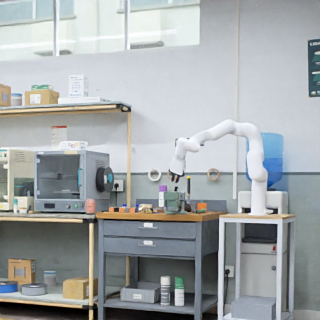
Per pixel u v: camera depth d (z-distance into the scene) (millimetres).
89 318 4172
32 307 4776
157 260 4771
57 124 5057
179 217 3886
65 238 5068
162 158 4725
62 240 5079
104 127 4899
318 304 4329
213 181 4581
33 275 4939
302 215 4348
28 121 5159
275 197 4065
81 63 4954
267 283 4107
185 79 4633
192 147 3856
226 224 4556
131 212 4102
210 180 4589
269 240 4078
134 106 4796
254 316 3689
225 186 4548
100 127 4912
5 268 5299
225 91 4522
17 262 4931
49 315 4479
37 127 5129
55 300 4260
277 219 3546
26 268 4908
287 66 4349
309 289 4349
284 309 4288
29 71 5138
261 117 4431
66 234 5063
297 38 4316
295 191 4360
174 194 3824
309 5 4278
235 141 4496
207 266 4622
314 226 4320
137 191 4813
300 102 4325
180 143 3868
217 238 4367
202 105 4591
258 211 3756
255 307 3684
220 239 3702
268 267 4101
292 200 4370
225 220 3685
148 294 4169
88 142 4957
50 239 5121
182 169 3941
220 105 4540
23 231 5217
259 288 4129
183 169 3948
